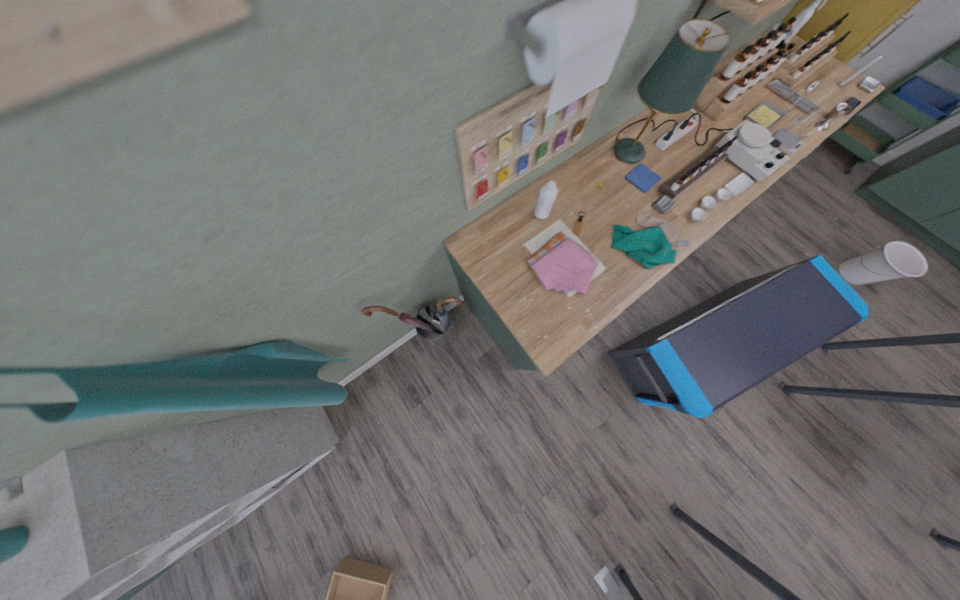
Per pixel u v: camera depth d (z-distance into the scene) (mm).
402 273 1032
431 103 543
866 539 1452
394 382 1700
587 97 826
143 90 304
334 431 1603
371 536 1446
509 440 1598
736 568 1410
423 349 1767
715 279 1937
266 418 1228
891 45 1937
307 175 499
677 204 1077
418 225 848
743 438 1607
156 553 843
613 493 1514
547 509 1489
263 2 309
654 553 1428
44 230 342
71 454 663
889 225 2090
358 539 1442
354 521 1467
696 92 831
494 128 694
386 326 1371
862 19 1290
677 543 1443
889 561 1422
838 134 2167
